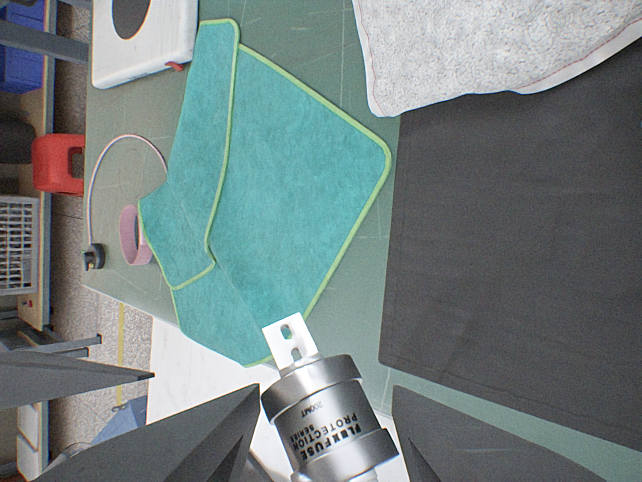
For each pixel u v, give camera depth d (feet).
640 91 0.791
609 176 0.826
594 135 0.840
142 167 1.903
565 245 0.878
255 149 1.436
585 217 0.854
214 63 1.544
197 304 1.662
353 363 0.433
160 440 0.297
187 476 0.277
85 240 2.288
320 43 1.263
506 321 0.955
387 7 1.037
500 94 0.947
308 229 1.301
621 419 0.824
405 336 1.113
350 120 1.195
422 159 1.068
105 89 2.105
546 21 0.825
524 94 0.916
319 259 1.278
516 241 0.937
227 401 0.388
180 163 1.610
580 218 0.860
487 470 0.259
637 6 0.752
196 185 1.558
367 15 1.120
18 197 7.607
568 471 0.254
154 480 0.243
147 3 1.709
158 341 2.329
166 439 0.299
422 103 1.014
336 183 1.231
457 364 1.026
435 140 1.045
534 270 0.916
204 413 0.354
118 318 7.342
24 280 7.853
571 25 0.809
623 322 0.818
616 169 0.819
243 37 1.470
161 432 0.310
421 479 0.363
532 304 0.920
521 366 0.936
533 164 0.910
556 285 0.890
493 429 0.322
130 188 1.974
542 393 0.910
